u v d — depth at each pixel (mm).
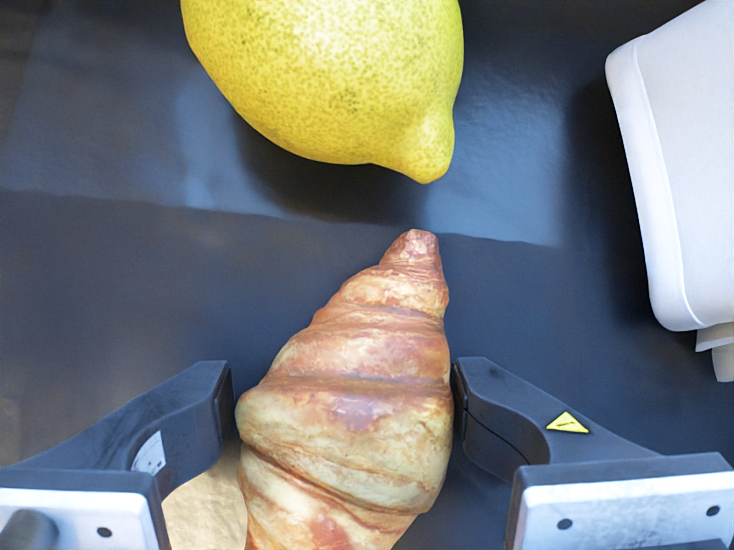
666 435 191
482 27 207
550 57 206
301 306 191
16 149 191
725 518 98
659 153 173
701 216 163
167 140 196
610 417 191
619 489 96
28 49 197
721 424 193
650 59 171
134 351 187
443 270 193
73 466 115
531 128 201
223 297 190
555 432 129
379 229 194
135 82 199
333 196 196
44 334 186
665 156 172
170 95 199
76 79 198
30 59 197
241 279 191
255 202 193
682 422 192
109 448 122
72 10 201
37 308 187
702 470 100
